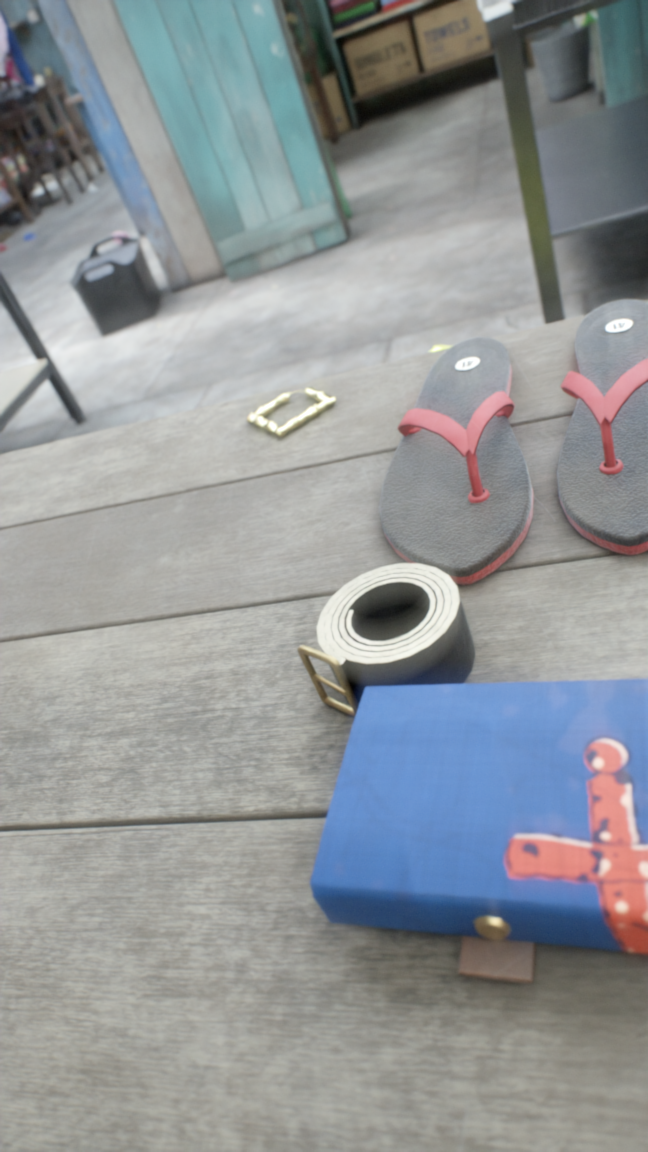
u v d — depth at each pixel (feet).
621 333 1.746
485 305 7.286
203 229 10.451
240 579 1.576
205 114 9.207
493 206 9.370
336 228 10.023
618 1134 0.716
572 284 7.016
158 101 9.109
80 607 1.692
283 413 2.092
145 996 0.967
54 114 28.766
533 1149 0.728
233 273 10.314
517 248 8.101
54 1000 1.004
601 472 1.393
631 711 0.915
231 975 0.952
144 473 2.092
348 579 1.462
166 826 1.160
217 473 1.955
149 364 9.107
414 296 8.027
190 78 8.986
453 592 1.169
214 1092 0.857
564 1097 0.750
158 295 11.130
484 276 7.822
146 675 1.442
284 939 0.964
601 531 1.280
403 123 14.733
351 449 1.826
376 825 0.909
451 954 0.885
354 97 15.527
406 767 0.957
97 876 1.131
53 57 27.547
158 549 1.769
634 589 1.211
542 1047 0.788
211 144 9.400
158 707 1.364
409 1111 0.783
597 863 0.794
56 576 1.828
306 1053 0.856
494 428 1.610
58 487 2.205
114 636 1.569
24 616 1.739
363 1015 0.867
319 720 1.219
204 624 1.502
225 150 9.442
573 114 11.306
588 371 1.660
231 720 1.282
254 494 1.815
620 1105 0.731
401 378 2.020
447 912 0.836
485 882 0.819
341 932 0.947
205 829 1.131
